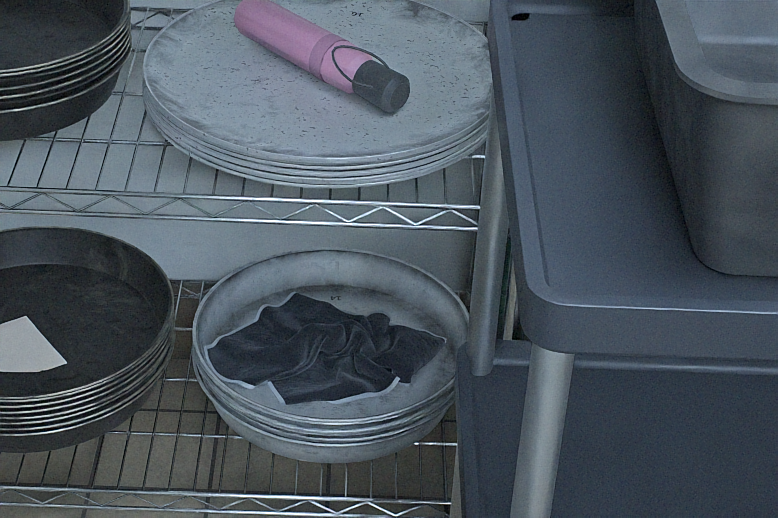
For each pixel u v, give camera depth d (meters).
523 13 1.261
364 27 1.836
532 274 0.930
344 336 1.960
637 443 1.393
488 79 1.736
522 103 1.137
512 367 1.474
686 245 0.995
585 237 0.997
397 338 1.963
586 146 1.092
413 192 2.121
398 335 1.965
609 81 1.173
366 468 2.104
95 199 2.128
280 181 1.593
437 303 2.044
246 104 1.672
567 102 1.143
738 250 0.950
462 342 1.973
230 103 1.672
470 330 1.439
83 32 1.756
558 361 0.943
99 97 1.693
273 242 2.169
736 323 0.914
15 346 1.933
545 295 0.913
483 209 1.359
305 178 1.582
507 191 1.053
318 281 2.103
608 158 1.080
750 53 1.215
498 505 1.320
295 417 1.809
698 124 0.915
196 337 1.924
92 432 1.874
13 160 2.092
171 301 1.954
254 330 2.012
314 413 1.887
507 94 1.111
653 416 1.425
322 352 1.976
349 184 1.595
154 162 2.093
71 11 1.798
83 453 2.102
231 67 1.739
